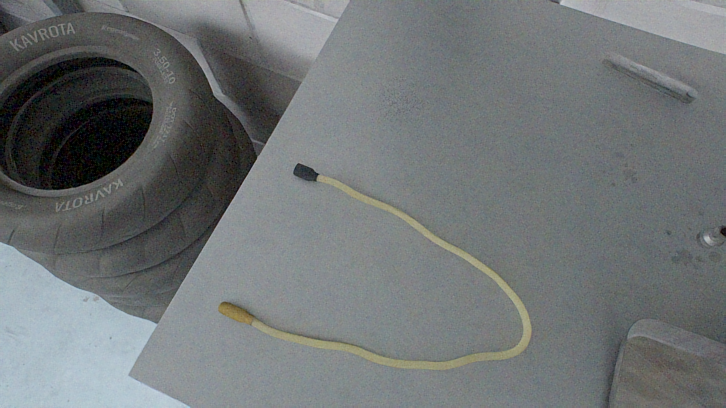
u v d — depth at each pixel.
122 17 0.836
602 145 0.505
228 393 0.423
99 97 0.926
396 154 0.505
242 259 0.466
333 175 0.497
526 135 0.511
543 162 0.499
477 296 0.450
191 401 0.421
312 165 0.501
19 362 1.299
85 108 1.005
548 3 0.573
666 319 0.441
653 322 0.405
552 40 0.554
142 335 1.319
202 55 1.069
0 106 0.806
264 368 0.430
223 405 0.420
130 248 0.797
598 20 0.563
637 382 0.409
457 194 0.487
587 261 0.461
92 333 1.323
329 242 0.471
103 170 1.208
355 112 0.524
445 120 0.519
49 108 0.904
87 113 0.999
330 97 0.531
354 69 0.544
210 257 0.467
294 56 0.914
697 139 0.506
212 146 0.814
